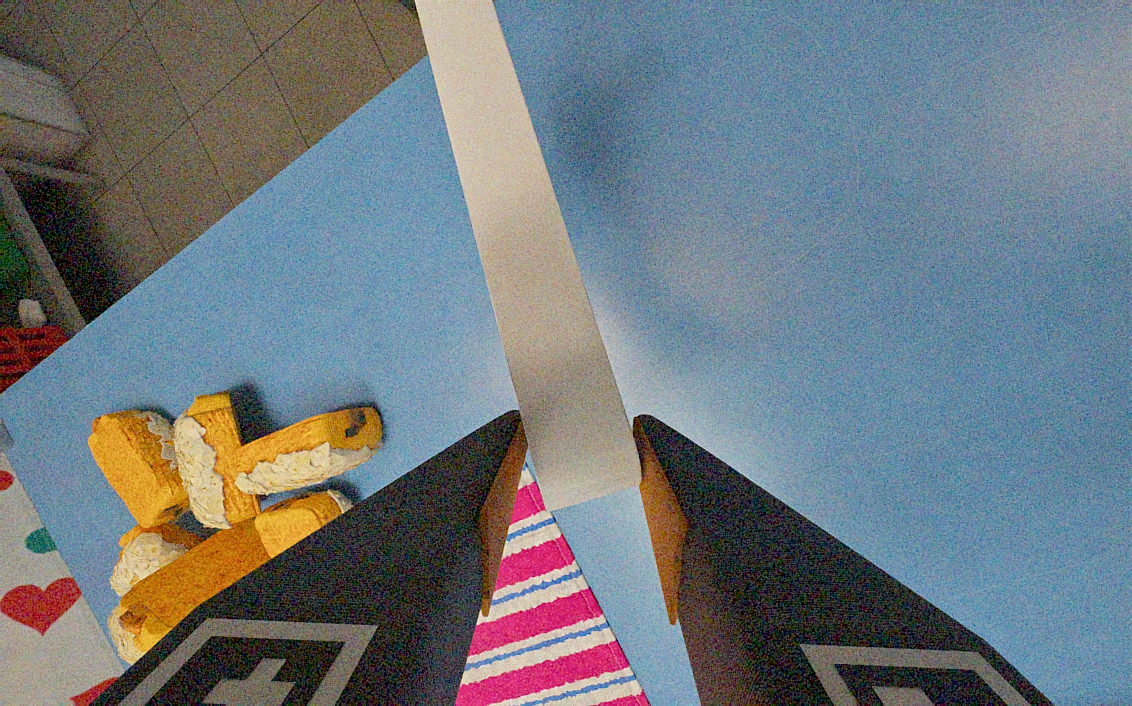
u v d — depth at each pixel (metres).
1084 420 0.297
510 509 0.091
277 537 0.404
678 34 0.318
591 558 0.394
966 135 0.289
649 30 0.322
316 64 1.158
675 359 0.352
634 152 0.336
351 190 0.394
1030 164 0.284
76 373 0.507
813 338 0.327
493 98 0.120
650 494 0.089
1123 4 0.263
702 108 0.321
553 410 0.095
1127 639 0.310
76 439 0.523
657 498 0.082
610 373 0.098
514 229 0.108
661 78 0.325
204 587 0.400
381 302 0.404
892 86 0.294
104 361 0.494
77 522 0.544
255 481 0.375
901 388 0.319
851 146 0.304
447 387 0.402
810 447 0.339
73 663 0.532
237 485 0.381
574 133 0.344
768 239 0.324
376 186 0.388
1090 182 0.278
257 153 1.237
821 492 0.342
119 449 0.446
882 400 0.323
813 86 0.304
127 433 0.443
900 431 0.323
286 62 1.176
